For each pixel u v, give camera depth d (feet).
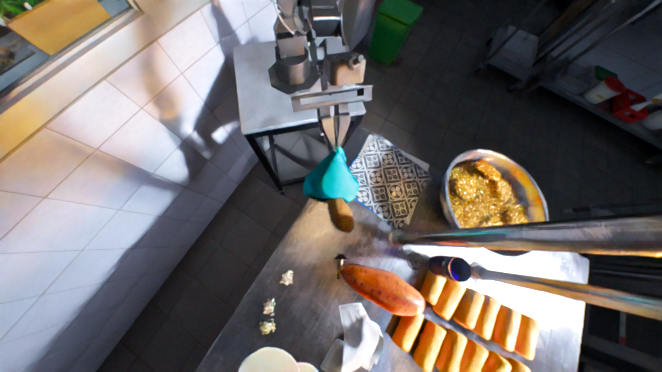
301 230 1.447
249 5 2.106
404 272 1.384
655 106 4.705
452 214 1.199
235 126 3.128
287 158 4.585
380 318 1.283
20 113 1.109
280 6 1.363
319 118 1.020
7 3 0.999
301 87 1.972
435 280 1.273
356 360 1.115
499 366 1.124
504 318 1.236
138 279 2.928
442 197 1.329
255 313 1.259
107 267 2.298
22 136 1.164
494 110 5.442
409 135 4.969
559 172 4.879
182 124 2.227
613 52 4.708
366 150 1.669
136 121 1.756
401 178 1.603
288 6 1.384
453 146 4.941
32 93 1.111
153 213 2.540
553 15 7.425
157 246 2.947
